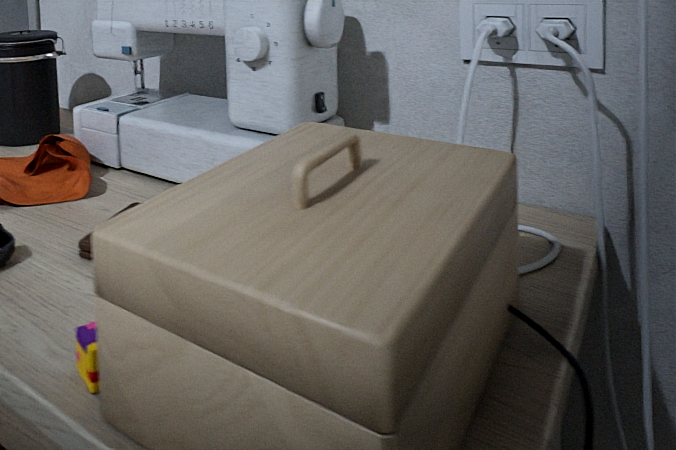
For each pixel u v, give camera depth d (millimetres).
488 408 375
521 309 477
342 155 491
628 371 633
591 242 582
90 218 687
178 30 803
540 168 674
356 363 258
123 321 356
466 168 449
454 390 330
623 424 640
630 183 620
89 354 402
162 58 1057
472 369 362
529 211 657
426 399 289
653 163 606
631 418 635
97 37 901
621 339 635
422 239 339
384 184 424
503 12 679
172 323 330
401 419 260
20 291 536
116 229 369
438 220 363
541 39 656
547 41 653
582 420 665
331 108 744
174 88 1043
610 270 637
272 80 686
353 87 819
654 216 609
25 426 496
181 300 324
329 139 536
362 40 805
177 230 364
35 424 405
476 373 370
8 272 571
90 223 674
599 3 619
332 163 472
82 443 370
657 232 608
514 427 359
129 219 383
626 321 631
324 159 409
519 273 528
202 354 317
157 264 334
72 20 1218
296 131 565
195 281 316
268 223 368
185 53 1019
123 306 355
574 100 648
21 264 586
